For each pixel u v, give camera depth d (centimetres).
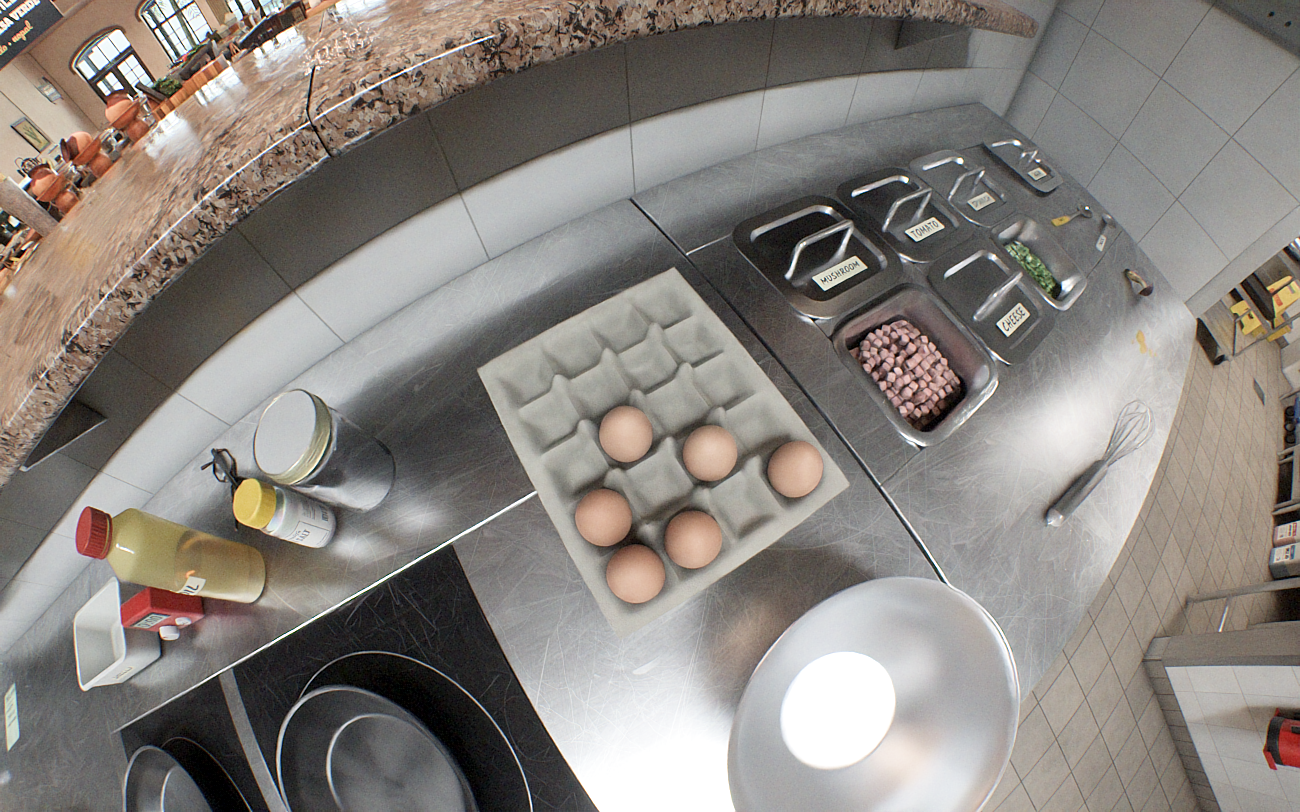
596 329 41.1
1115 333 41.5
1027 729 87.6
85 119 358.6
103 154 123.3
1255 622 74.5
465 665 30.5
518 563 33.9
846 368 40.0
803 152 54.6
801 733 27.4
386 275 41.0
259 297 32.6
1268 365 136.3
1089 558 30.4
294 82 19.8
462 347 42.6
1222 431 119.6
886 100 56.8
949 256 45.6
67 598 28.9
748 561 33.4
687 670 30.2
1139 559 103.4
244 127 17.6
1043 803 73.9
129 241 14.5
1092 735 80.1
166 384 30.1
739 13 23.8
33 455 14.7
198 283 26.6
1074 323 42.1
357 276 38.8
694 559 29.1
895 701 27.6
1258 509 97.1
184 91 141.4
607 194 49.3
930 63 52.1
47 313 14.0
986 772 18.1
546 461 35.5
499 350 42.2
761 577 32.8
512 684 29.9
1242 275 36.3
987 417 37.3
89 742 20.4
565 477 36.3
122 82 385.5
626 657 30.7
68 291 14.3
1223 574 89.9
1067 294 44.6
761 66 42.4
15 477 17.5
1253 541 91.2
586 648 31.1
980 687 22.3
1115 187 59.9
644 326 40.4
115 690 24.8
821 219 49.0
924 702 25.9
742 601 32.1
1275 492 97.9
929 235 48.2
